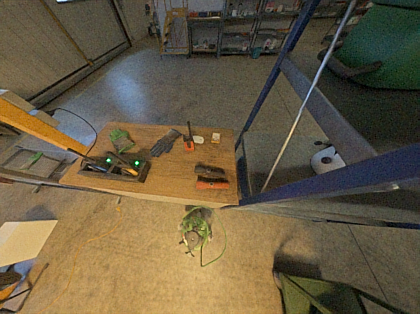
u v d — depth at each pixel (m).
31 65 2.383
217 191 0.506
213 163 0.586
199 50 3.862
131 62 3.945
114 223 1.238
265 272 0.991
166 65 3.687
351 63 0.235
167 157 0.616
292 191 0.261
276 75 0.413
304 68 0.279
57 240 1.170
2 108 0.430
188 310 0.889
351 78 0.234
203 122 2.099
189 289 0.951
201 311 0.884
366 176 0.144
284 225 1.176
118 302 0.924
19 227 1.002
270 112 2.194
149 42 5.319
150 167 0.585
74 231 1.209
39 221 1.126
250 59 3.731
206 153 0.622
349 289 0.787
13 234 0.970
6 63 2.095
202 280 0.977
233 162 0.585
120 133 0.703
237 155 1.673
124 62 3.967
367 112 0.182
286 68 0.327
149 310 0.896
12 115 0.453
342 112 0.184
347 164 0.166
